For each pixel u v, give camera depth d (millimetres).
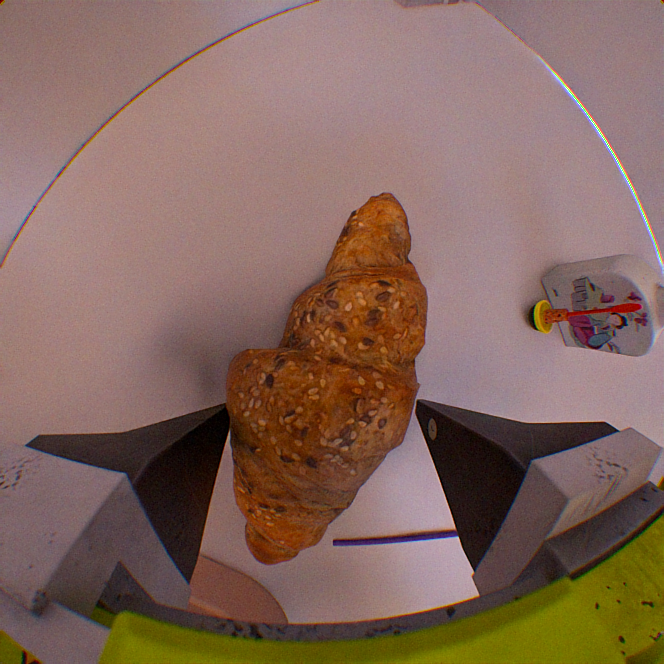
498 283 115
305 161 108
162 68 93
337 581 131
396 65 102
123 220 107
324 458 72
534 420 123
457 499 64
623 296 69
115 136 101
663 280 117
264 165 107
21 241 104
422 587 134
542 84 102
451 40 99
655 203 97
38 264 107
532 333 118
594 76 76
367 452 76
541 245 114
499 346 118
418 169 109
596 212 112
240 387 79
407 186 110
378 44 99
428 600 136
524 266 115
